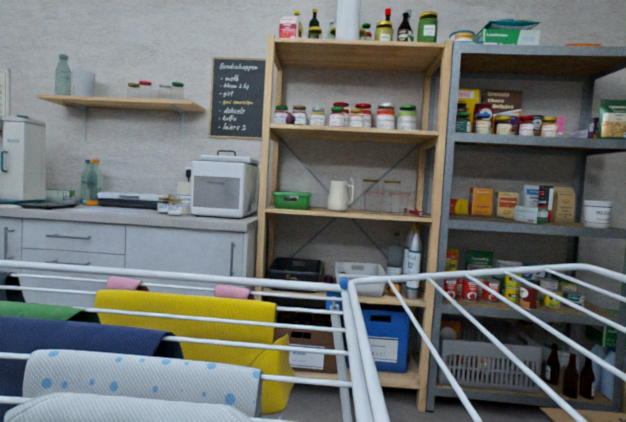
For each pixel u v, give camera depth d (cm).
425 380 176.4
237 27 214.0
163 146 220.4
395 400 185.7
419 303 175.1
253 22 213.3
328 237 216.5
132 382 35.7
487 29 188.8
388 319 207.1
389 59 189.5
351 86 211.4
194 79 217.2
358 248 215.7
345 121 197.9
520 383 175.6
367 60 192.9
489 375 189.8
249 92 214.2
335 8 209.8
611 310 199.2
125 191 223.4
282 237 218.3
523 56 177.5
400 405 181.6
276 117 185.2
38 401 30.1
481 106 186.6
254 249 178.1
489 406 185.2
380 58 188.8
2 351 43.1
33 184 193.0
